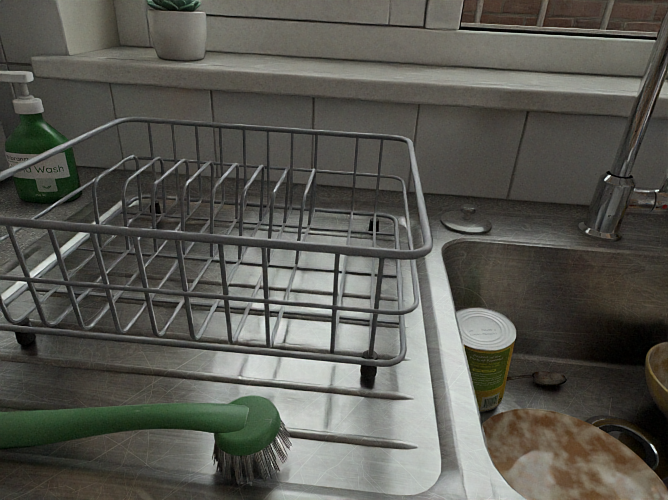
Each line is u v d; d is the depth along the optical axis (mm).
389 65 776
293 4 781
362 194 730
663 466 522
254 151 736
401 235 620
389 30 780
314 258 556
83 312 445
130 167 768
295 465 312
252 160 744
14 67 709
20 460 300
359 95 654
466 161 714
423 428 344
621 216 610
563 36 765
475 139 698
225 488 289
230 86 664
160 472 299
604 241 618
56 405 344
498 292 636
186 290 347
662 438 557
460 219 638
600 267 609
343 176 743
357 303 479
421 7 766
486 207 707
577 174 709
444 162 718
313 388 371
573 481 494
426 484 305
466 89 639
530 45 773
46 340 409
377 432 339
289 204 676
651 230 656
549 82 690
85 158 767
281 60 767
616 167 593
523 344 666
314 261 549
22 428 300
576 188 719
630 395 616
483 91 638
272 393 367
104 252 543
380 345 423
